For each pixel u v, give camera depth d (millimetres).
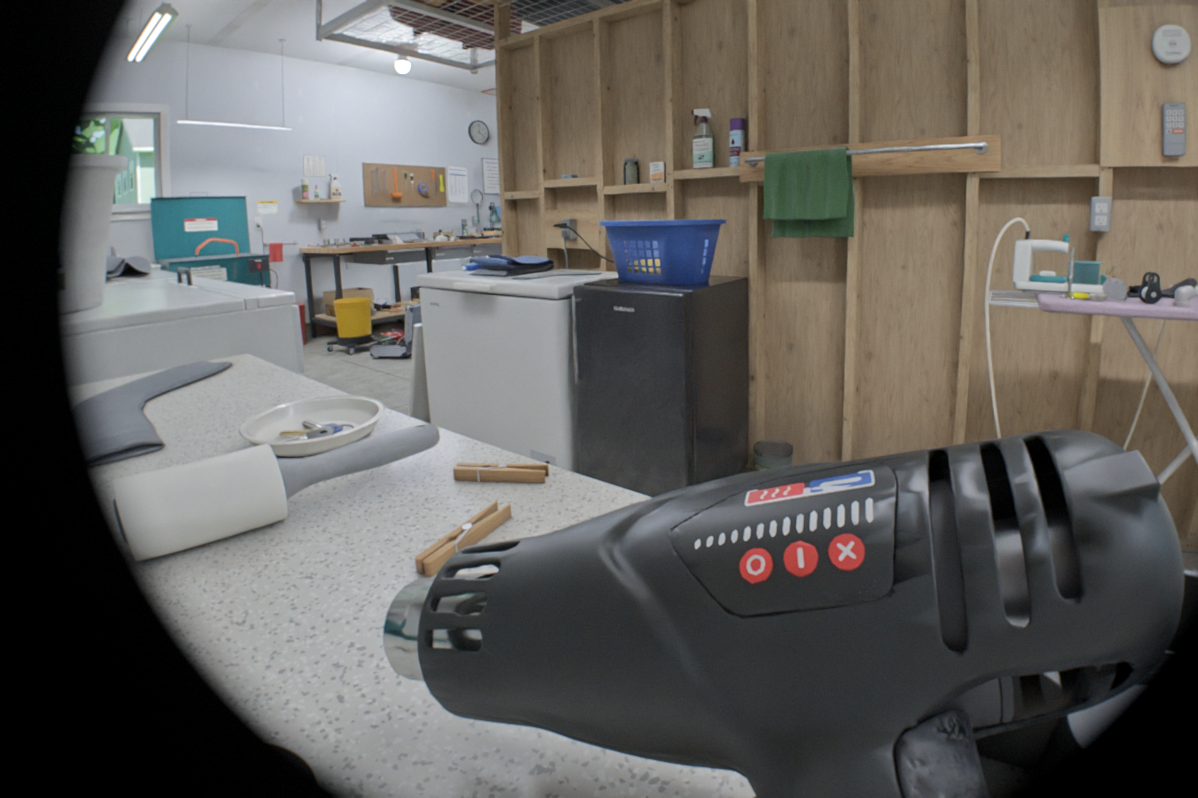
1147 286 1186
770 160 2023
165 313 731
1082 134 1639
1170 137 1414
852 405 2069
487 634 143
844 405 2086
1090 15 1576
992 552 104
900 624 104
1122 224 1606
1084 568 97
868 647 105
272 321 875
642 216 2605
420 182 6026
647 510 156
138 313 698
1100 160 1547
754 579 120
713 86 2329
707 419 1950
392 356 4338
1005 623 98
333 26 2870
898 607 105
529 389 2186
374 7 2641
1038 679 128
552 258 2894
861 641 105
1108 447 116
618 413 1969
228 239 4355
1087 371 1633
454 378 2455
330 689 198
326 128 5099
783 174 2005
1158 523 98
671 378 1825
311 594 259
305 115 4910
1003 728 111
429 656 147
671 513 149
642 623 123
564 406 2111
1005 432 1862
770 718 107
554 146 2859
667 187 2407
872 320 2080
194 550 282
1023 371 1813
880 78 1964
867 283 2075
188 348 761
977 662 98
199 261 3788
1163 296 1289
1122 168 1587
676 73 2367
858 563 113
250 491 300
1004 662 96
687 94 2401
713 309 1949
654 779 168
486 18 3313
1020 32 1697
